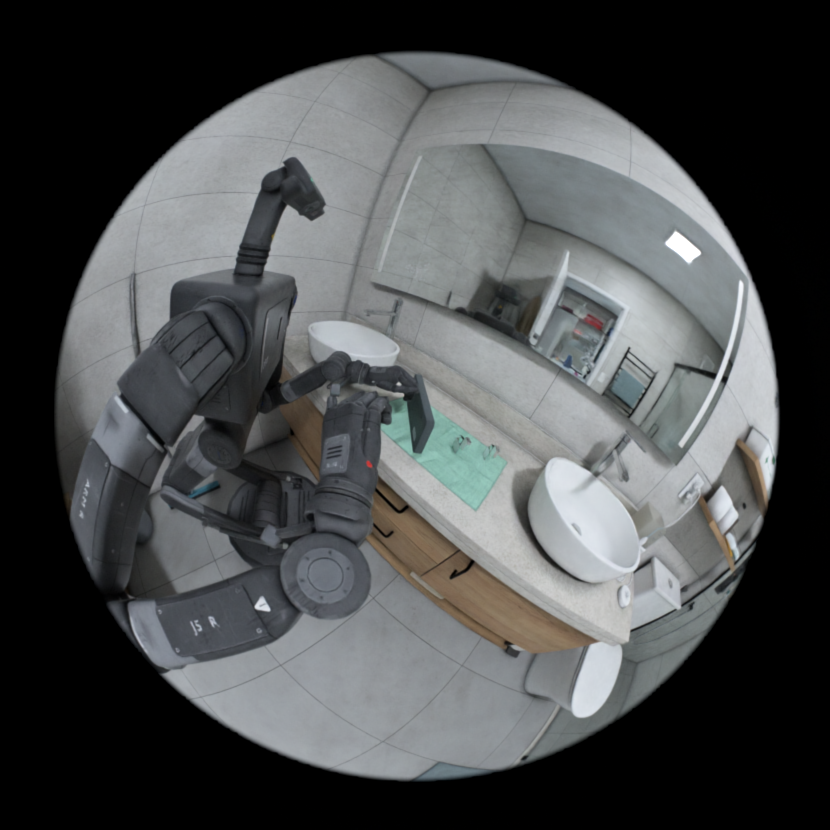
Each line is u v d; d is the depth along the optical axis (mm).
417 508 476
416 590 873
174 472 340
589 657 278
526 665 520
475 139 365
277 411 1213
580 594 300
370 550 991
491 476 570
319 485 178
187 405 126
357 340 941
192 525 631
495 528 432
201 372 140
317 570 112
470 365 812
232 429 354
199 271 430
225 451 346
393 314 846
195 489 785
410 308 902
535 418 706
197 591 60
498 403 764
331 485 173
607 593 292
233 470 661
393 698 358
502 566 362
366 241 925
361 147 469
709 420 232
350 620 659
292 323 972
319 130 274
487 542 397
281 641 448
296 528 176
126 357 280
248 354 240
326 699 275
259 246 223
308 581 104
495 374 759
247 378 269
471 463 590
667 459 383
